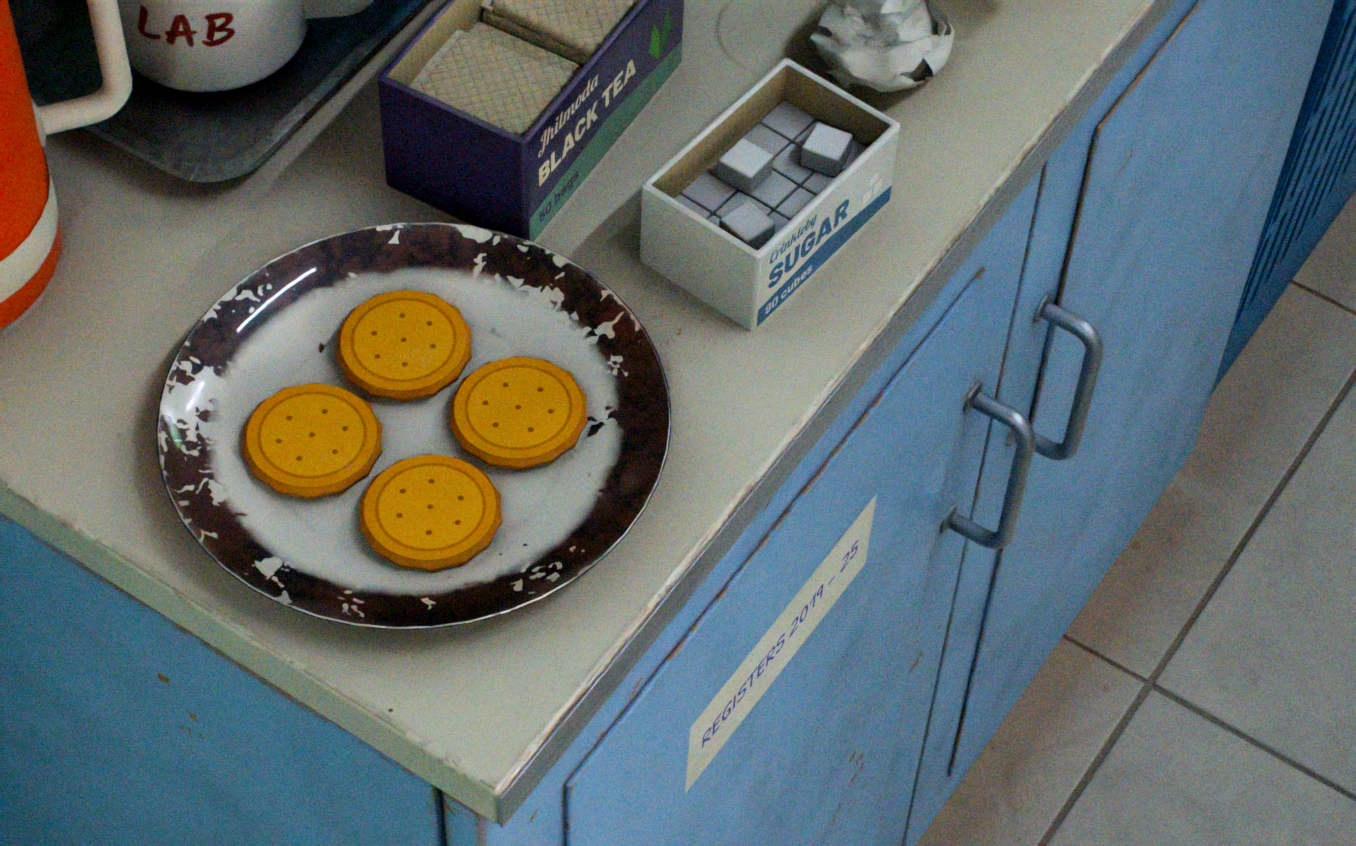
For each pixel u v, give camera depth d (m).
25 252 0.990
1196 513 1.961
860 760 1.411
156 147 1.046
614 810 1.051
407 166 1.044
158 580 0.944
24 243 0.987
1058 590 1.683
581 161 1.052
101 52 0.976
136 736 1.069
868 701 1.357
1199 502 1.967
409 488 0.957
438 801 0.937
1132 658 1.882
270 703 0.959
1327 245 2.127
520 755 0.903
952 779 1.700
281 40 1.077
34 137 0.977
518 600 0.924
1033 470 1.436
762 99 1.047
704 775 1.145
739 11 1.128
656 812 1.106
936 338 1.128
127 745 1.083
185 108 1.082
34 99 1.064
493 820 0.912
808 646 1.194
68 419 0.986
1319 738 1.846
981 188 1.069
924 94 1.101
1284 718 1.855
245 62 1.070
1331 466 1.991
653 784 1.082
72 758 1.137
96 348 1.007
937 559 1.351
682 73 1.104
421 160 1.036
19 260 0.988
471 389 0.986
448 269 1.022
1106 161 1.238
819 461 1.074
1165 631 1.897
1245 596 1.917
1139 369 1.559
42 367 1.000
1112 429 1.577
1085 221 1.260
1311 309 2.085
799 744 1.271
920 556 1.300
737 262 0.995
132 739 1.074
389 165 1.050
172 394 0.975
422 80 1.035
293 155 1.070
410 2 1.100
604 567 0.952
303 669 0.923
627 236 1.048
